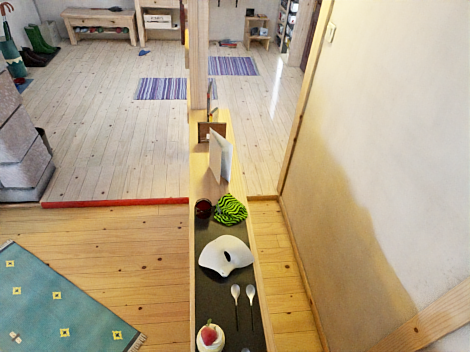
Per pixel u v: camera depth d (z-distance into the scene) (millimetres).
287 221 2236
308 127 1805
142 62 4291
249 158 2779
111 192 2358
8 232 2091
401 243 1005
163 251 2056
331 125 1500
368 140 1181
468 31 742
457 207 785
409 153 955
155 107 3367
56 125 2999
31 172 2151
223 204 1160
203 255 968
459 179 777
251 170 2655
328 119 1531
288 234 2220
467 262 761
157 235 2152
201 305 865
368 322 1215
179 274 1935
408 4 941
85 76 3858
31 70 3902
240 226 1090
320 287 1689
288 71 4342
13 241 2033
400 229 1008
